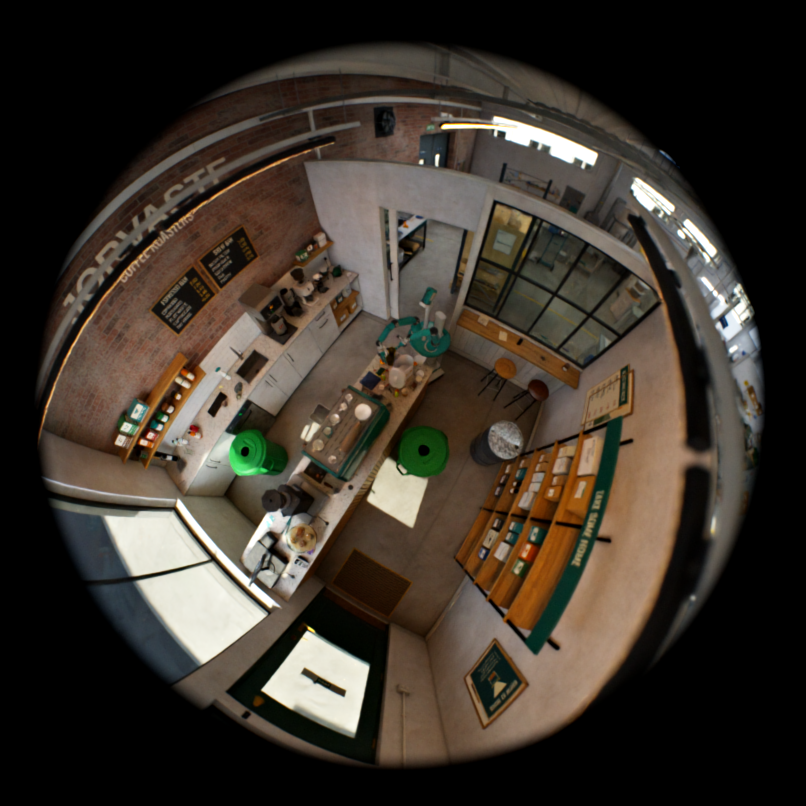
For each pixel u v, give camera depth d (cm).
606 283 482.0
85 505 74.0
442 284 442.2
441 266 466.1
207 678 46.8
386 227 362.7
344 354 378.2
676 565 14.4
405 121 233.4
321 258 313.3
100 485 97.3
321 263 319.8
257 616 150.3
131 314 121.1
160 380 176.7
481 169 524.4
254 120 95.6
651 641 9.6
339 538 274.8
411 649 185.4
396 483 302.6
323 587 244.7
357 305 404.8
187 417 232.1
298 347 302.2
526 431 326.9
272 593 170.4
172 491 193.2
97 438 117.5
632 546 80.2
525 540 156.6
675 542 17.1
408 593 247.3
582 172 356.6
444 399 347.1
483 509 273.2
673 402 92.4
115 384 128.2
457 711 83.1
